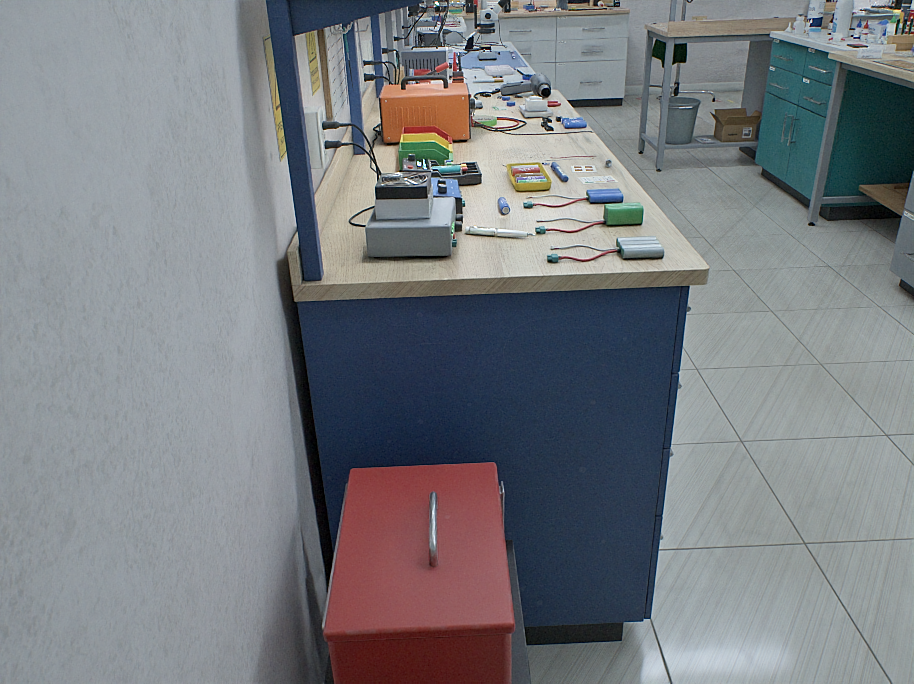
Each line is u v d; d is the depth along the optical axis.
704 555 1.918
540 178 1.707
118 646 0.619
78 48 0.593
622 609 1.630
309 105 1.612
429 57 3.534
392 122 2.087
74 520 0.557
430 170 1.718
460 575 1.041
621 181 1.733
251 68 1.132
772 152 4.664
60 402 0.544
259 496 1.077
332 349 1.318
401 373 1.344
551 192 1.673
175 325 0.777
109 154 0.640
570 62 6.972
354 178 1.827
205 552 0.839
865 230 3.979
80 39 0.597
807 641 1.674
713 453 2.296
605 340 1.326
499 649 0.987
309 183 1.188
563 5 6.881
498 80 3.350
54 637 0.523
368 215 1.568
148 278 0.712
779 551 1.922
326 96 1.815
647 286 1.270
